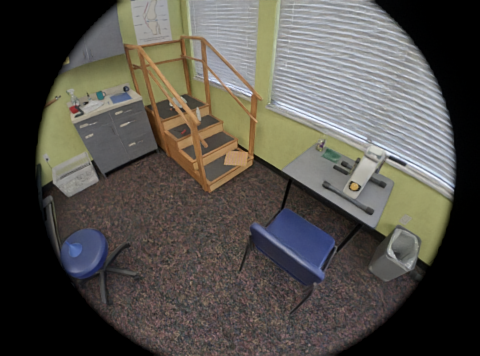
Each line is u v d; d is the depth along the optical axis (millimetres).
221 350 1104
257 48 1766
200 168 1926
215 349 1106
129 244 1629
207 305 1334
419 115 1101
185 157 2218
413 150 1231
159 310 1277
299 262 852
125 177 2336
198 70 2715
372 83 1250
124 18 1842
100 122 1925
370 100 1317
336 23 1207
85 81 1912
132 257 1577
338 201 1226
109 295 1305
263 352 1100
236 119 2554
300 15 1358
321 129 1685
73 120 1682
